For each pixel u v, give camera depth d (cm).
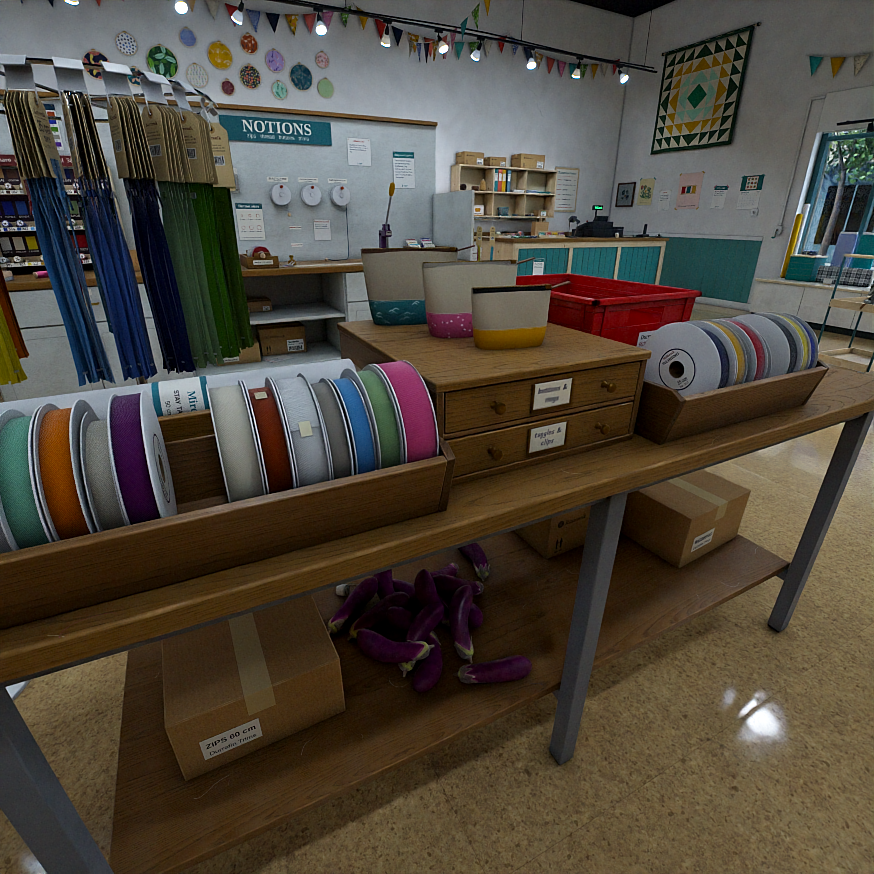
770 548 177.6
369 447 53.4
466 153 674.6
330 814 97.1
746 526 190.8
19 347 106.2
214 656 89.0
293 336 290.5
